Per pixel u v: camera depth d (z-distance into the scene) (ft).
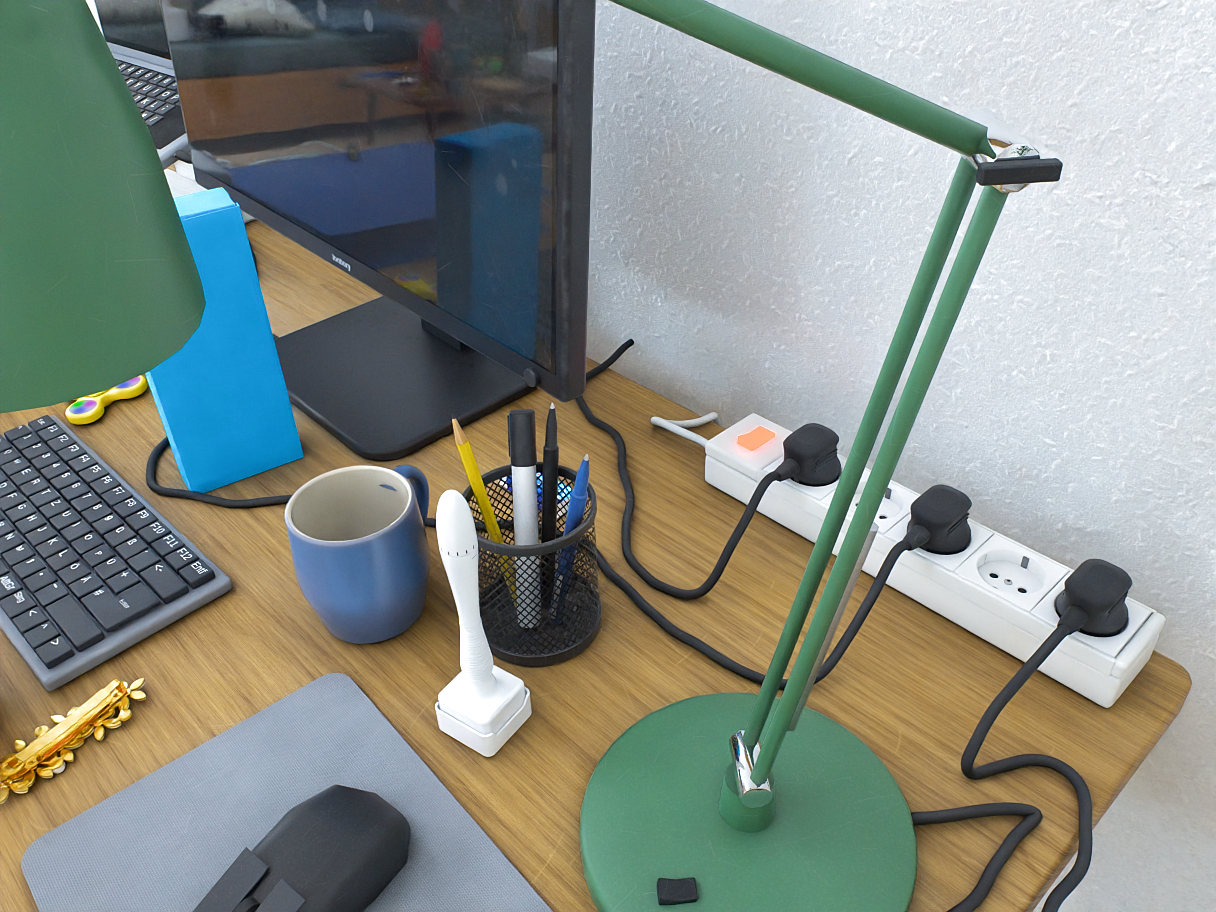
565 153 1.874
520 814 1.762
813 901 1.539
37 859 1.708
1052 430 2.130
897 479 2.508
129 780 1.847
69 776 1.858
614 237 2.904
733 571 2.244
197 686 2.024
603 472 2.554
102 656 2.063
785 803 1.667
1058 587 1.985
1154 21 1.662
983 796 1.761
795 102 2.248
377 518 2.195
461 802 1.786
